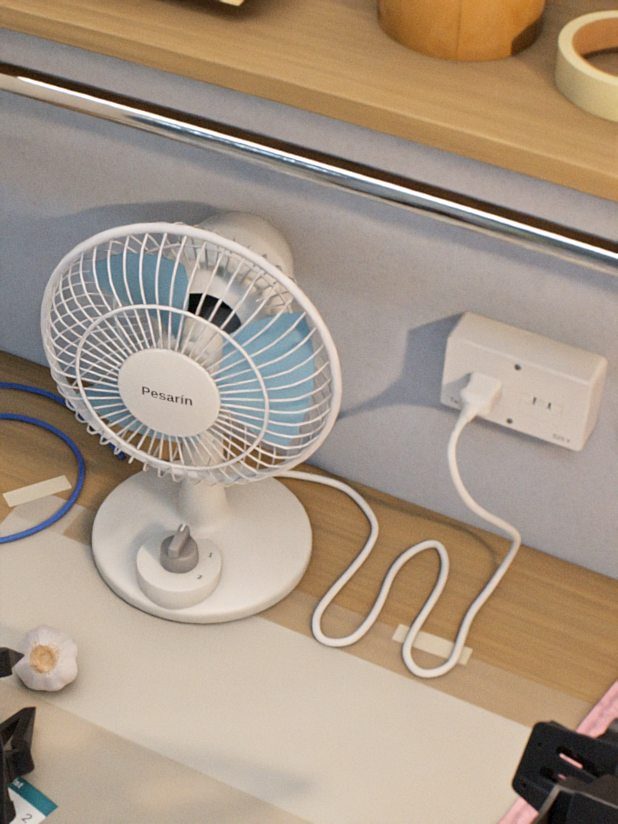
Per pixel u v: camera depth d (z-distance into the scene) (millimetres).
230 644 1444
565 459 1429
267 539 1493
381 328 1462
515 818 1289
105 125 1504
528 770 907
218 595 1459
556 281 1333
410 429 1508
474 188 1328
